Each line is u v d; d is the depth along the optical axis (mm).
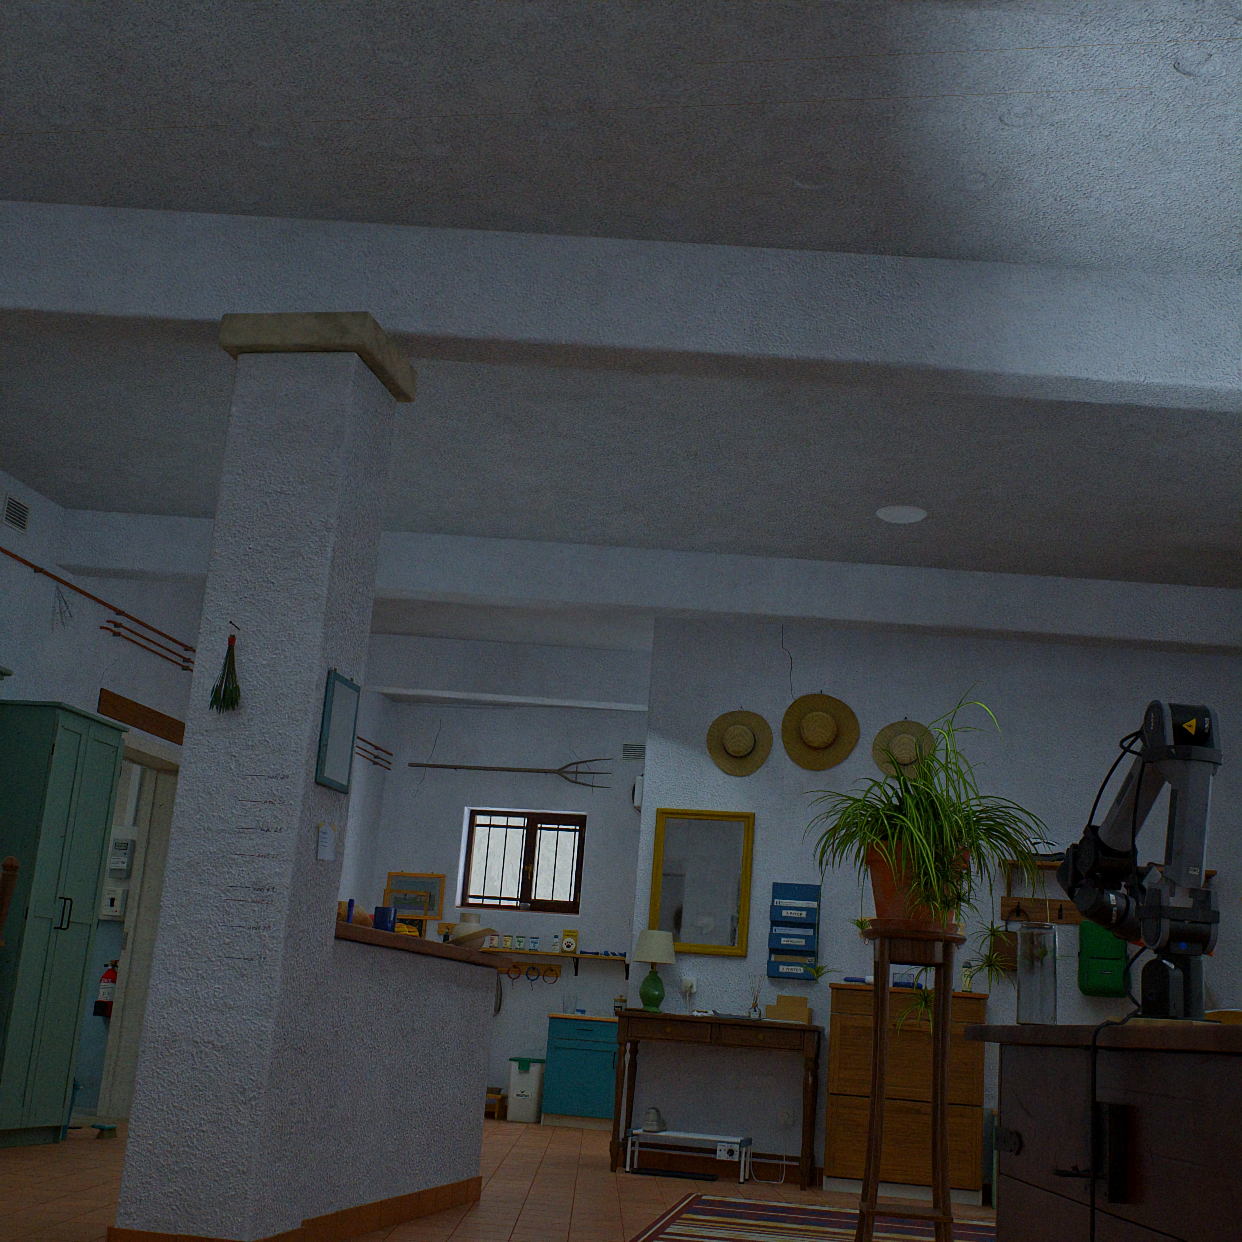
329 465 5005
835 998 8686
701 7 4063
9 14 4321
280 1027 4646
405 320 5229
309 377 5096
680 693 9563
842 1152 8489
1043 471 6917
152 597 9515
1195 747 2254
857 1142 8487
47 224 5330
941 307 5211
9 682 8119
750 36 4165
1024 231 5038
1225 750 8884
